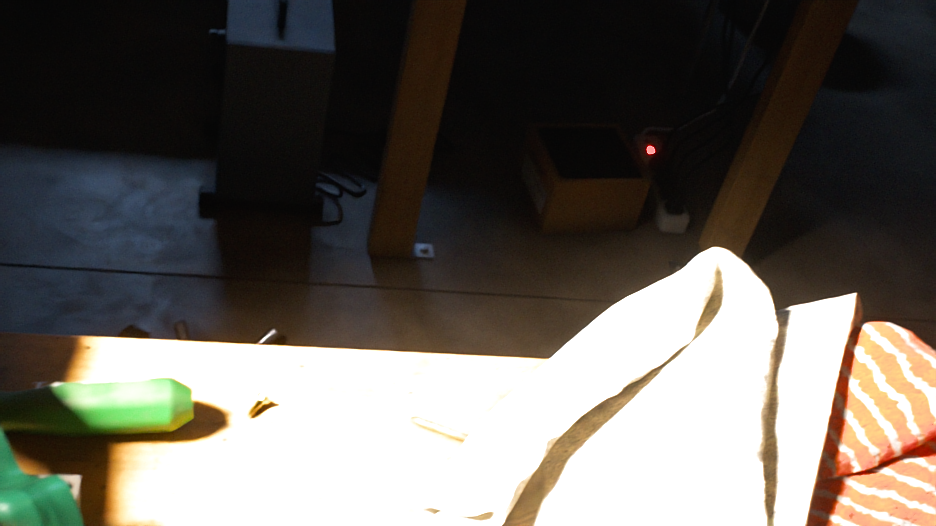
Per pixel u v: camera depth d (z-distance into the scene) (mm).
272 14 1872
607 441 504
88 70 2226
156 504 497
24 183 1962
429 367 585
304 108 1882
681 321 564
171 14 2420
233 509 502
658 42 2729
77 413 501
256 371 561
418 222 2086
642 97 2539
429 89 1789
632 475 486
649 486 480
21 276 1808
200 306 1835
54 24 2314
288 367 567
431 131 1841
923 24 3072
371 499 520
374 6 2600
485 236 2094
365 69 2410
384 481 528
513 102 2427
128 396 507
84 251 1873
